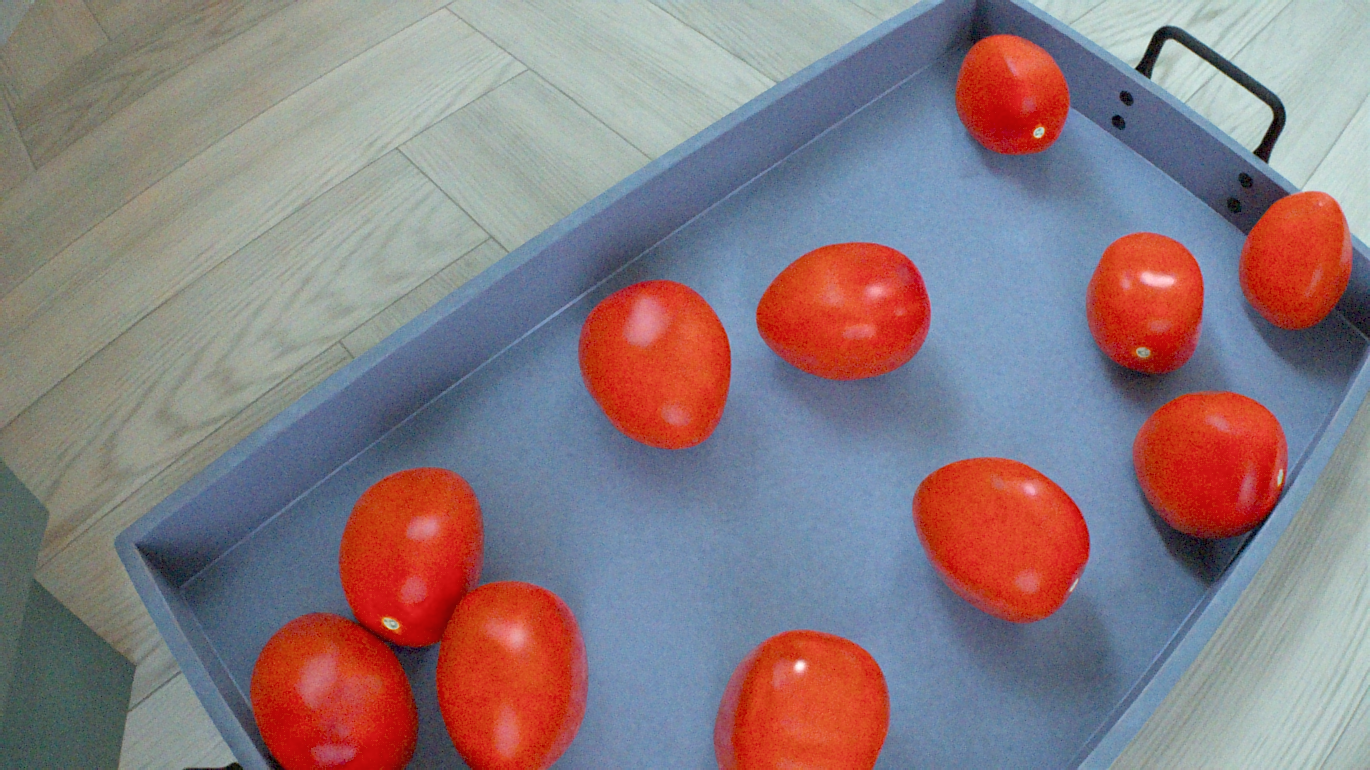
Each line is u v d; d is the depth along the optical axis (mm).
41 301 506
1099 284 440
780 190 518
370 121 571
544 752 333
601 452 438
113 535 428
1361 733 365
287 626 356
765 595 403
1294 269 433
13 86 621
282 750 321
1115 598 397
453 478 381
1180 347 425
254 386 473
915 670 384
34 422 462
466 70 592
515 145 556
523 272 442
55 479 444
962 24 570
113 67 619
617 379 408
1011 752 364
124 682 381
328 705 327
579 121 565
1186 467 383
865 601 400
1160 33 494
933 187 519
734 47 599
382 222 527
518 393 454
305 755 320
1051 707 373
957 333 470
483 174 544
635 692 382
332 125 570
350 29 621
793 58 593
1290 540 420
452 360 445
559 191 536
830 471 432
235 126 575
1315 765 360
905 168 527
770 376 458
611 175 542
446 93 582
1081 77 535
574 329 473
